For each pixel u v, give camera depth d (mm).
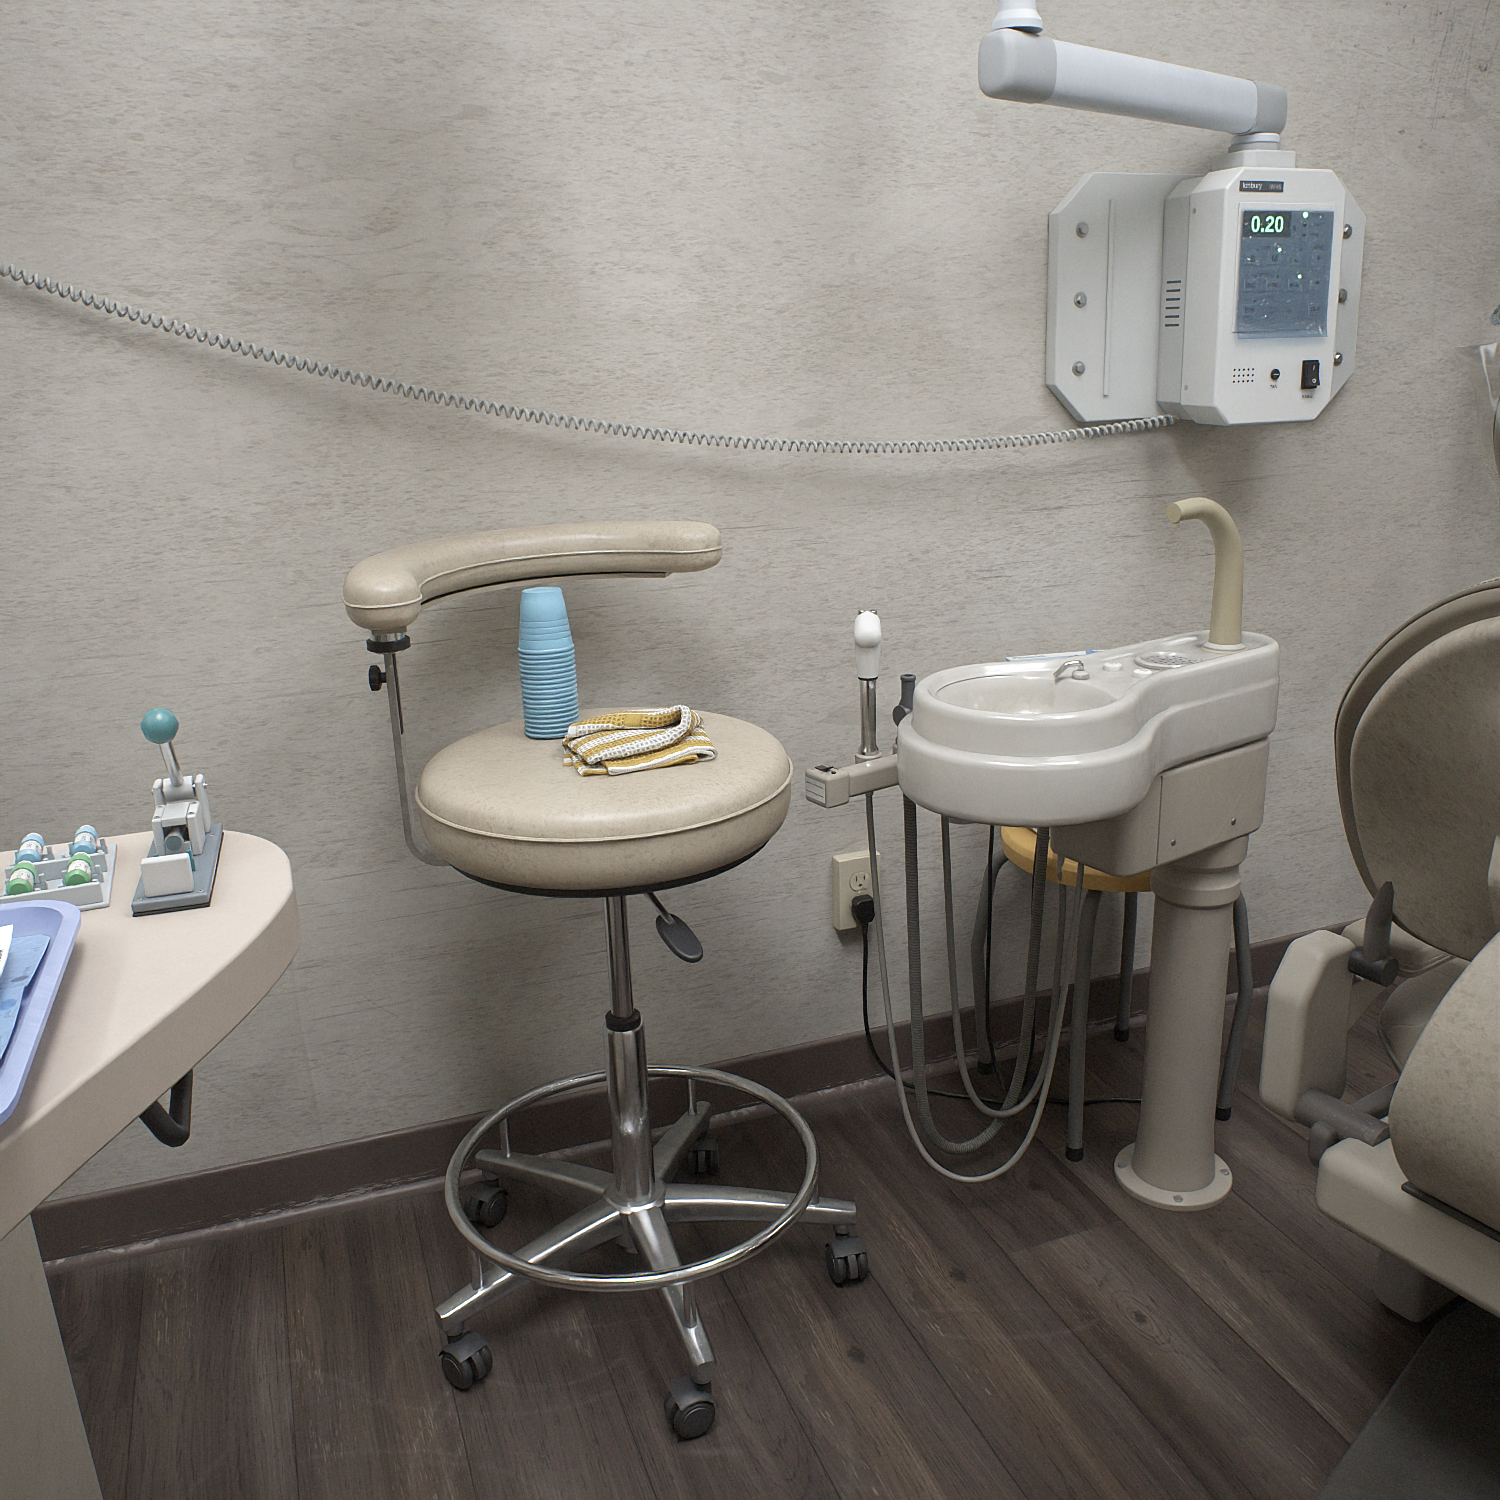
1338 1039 1371
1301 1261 1723
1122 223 1895
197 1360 1615
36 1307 1115
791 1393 1541
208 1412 1533
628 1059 1618
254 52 1496
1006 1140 2013
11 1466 963
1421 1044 1111
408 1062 1894
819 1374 1569
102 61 1448
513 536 1624
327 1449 1478
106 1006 649
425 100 1571
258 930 732
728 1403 1530
